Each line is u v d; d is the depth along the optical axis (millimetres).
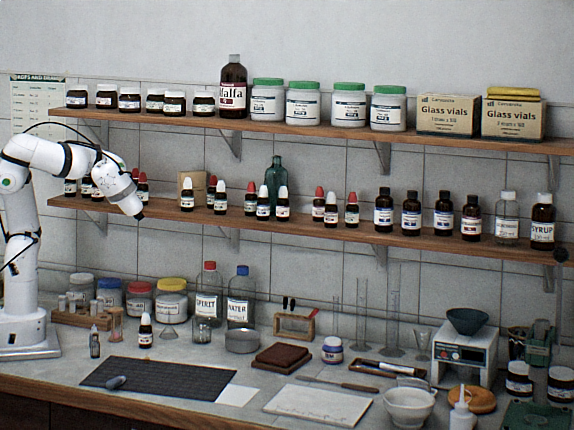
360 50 2572
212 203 2675
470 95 2413
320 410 2142
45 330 2499
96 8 2864
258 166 2698
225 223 2557
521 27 2415
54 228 2960
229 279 2750
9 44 2986
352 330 2606
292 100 2499
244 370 2380
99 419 2250
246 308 2621
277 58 2660
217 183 2618
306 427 2077
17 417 2336
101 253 2902
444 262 2518
